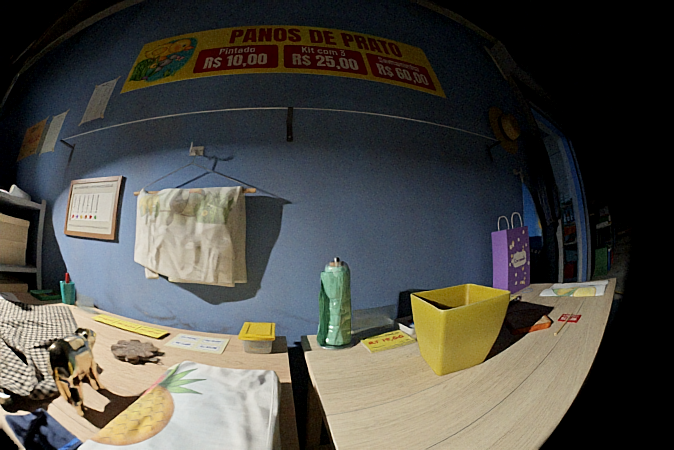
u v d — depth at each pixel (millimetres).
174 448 114
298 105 879
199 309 690
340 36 1010
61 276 681
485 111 946
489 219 777
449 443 94
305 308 699
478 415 113
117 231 745
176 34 1024
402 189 801
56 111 915
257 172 806
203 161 815
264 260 736
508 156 874
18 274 648
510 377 143
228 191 735
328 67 937
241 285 714
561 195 1562
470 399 158
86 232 726
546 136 1824
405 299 702
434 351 292
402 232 762
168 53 972
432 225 769
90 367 203
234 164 813
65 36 1163
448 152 851
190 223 702
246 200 782
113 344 376
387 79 936
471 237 756
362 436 173
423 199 793
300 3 1110
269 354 504
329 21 1054
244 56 949
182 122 857
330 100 890
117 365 308
